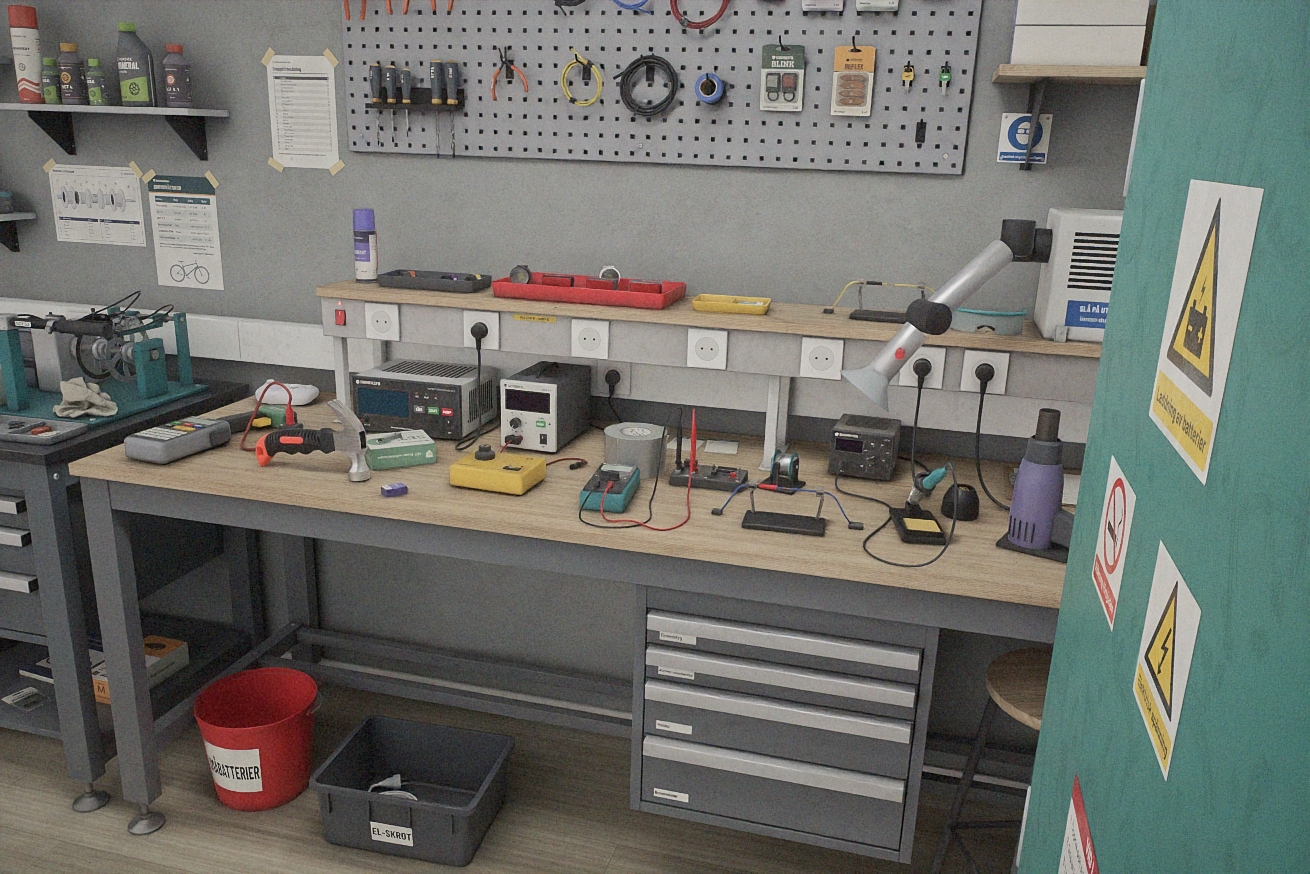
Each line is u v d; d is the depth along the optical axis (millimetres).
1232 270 521
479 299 2237
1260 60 513
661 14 2268
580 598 2748
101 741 2435
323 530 2012
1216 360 531
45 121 2691
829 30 2187
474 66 2411
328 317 2369
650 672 1947
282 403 2618
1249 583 448
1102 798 684
